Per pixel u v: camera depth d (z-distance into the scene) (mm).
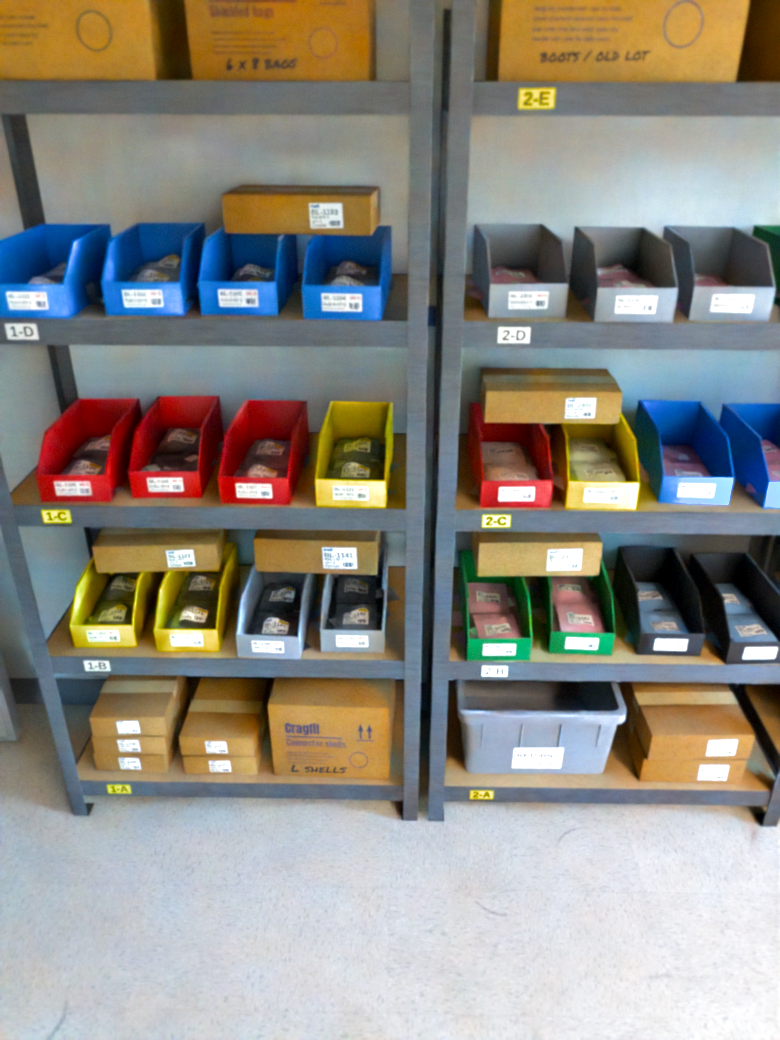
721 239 1788
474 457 1873
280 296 1628
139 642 2006
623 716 2055
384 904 1964
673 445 2031
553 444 1954
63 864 2061
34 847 2106
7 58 1391
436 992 1775
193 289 1688
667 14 1354
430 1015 1732
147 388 2097
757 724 2373
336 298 1557
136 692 2169
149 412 1905
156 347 2047
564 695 2435
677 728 2087
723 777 2127
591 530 1769
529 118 1793
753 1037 1694
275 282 1573
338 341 1586
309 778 2155
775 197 1859
